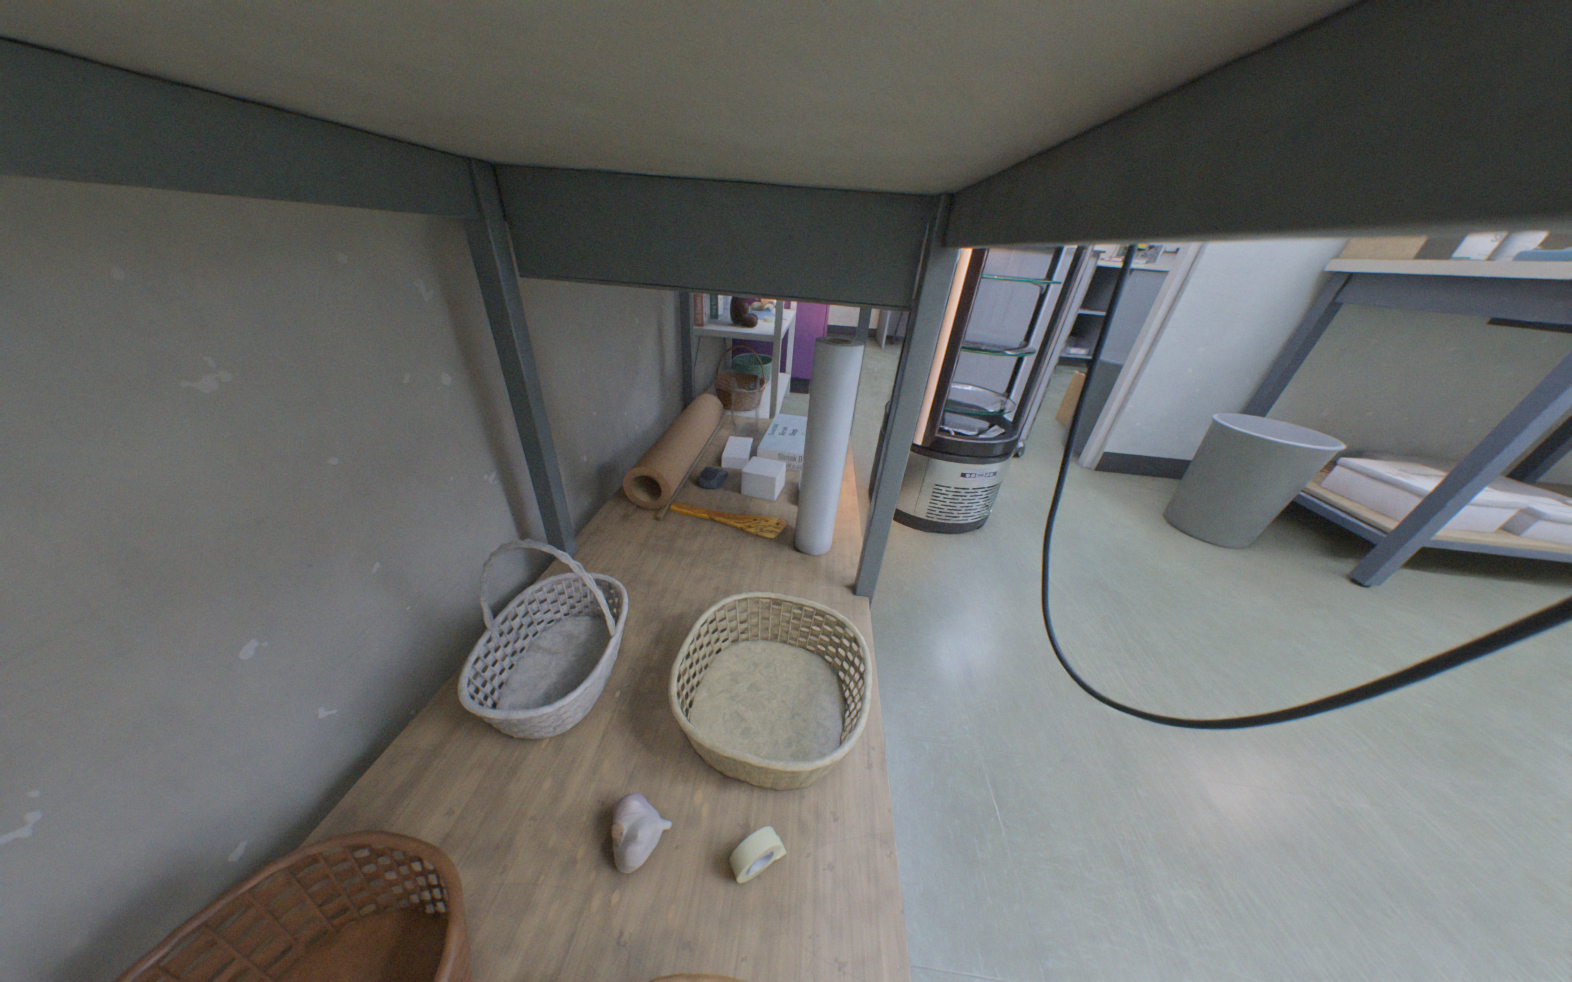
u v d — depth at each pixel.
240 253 0.417
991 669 0.964
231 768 0.455
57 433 0.327
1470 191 0.095
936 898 0.611
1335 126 0.122
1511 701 0.990
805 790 0.539
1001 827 0.694
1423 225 0.102
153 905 0.408
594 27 0.174
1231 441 1.380
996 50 0.166
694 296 1.649
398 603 0.628
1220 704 0.926
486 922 0.417
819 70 0.197
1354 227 0.115
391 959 0.388
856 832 0.504
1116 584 1.261
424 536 0.659
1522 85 0.089
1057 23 0.144
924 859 0.649
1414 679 0.184
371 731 0.608
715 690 0.644
